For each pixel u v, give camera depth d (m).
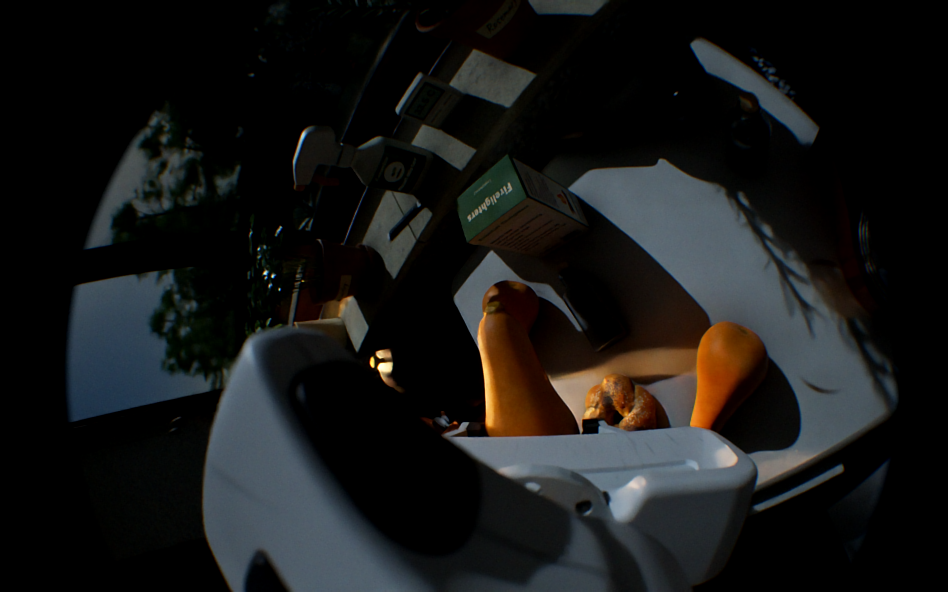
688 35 0.148
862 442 0.450
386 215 0.493
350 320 0.659
